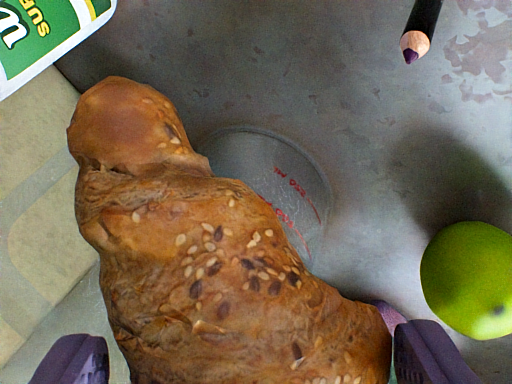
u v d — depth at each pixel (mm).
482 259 304
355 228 390
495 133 312
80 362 124
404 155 340
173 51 343
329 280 433
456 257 310
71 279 347
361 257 406
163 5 325
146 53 350
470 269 304
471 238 315
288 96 338
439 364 122
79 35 302
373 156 347
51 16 277
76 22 294
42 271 335
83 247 360
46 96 375
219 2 313
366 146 344
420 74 303
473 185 338
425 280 328
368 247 398
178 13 325
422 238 377
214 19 321
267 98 344
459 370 119
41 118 367
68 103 387
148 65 356
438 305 318
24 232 334
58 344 132
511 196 335
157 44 343
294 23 307
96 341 134
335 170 363
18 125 354
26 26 264
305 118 345
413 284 408
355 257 408
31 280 328
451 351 128
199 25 326
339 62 314
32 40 267
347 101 328
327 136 348
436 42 290
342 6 293
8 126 348
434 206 357
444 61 295
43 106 371
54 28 280
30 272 329
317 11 299
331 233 400
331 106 333
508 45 279
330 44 308
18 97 360
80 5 295
